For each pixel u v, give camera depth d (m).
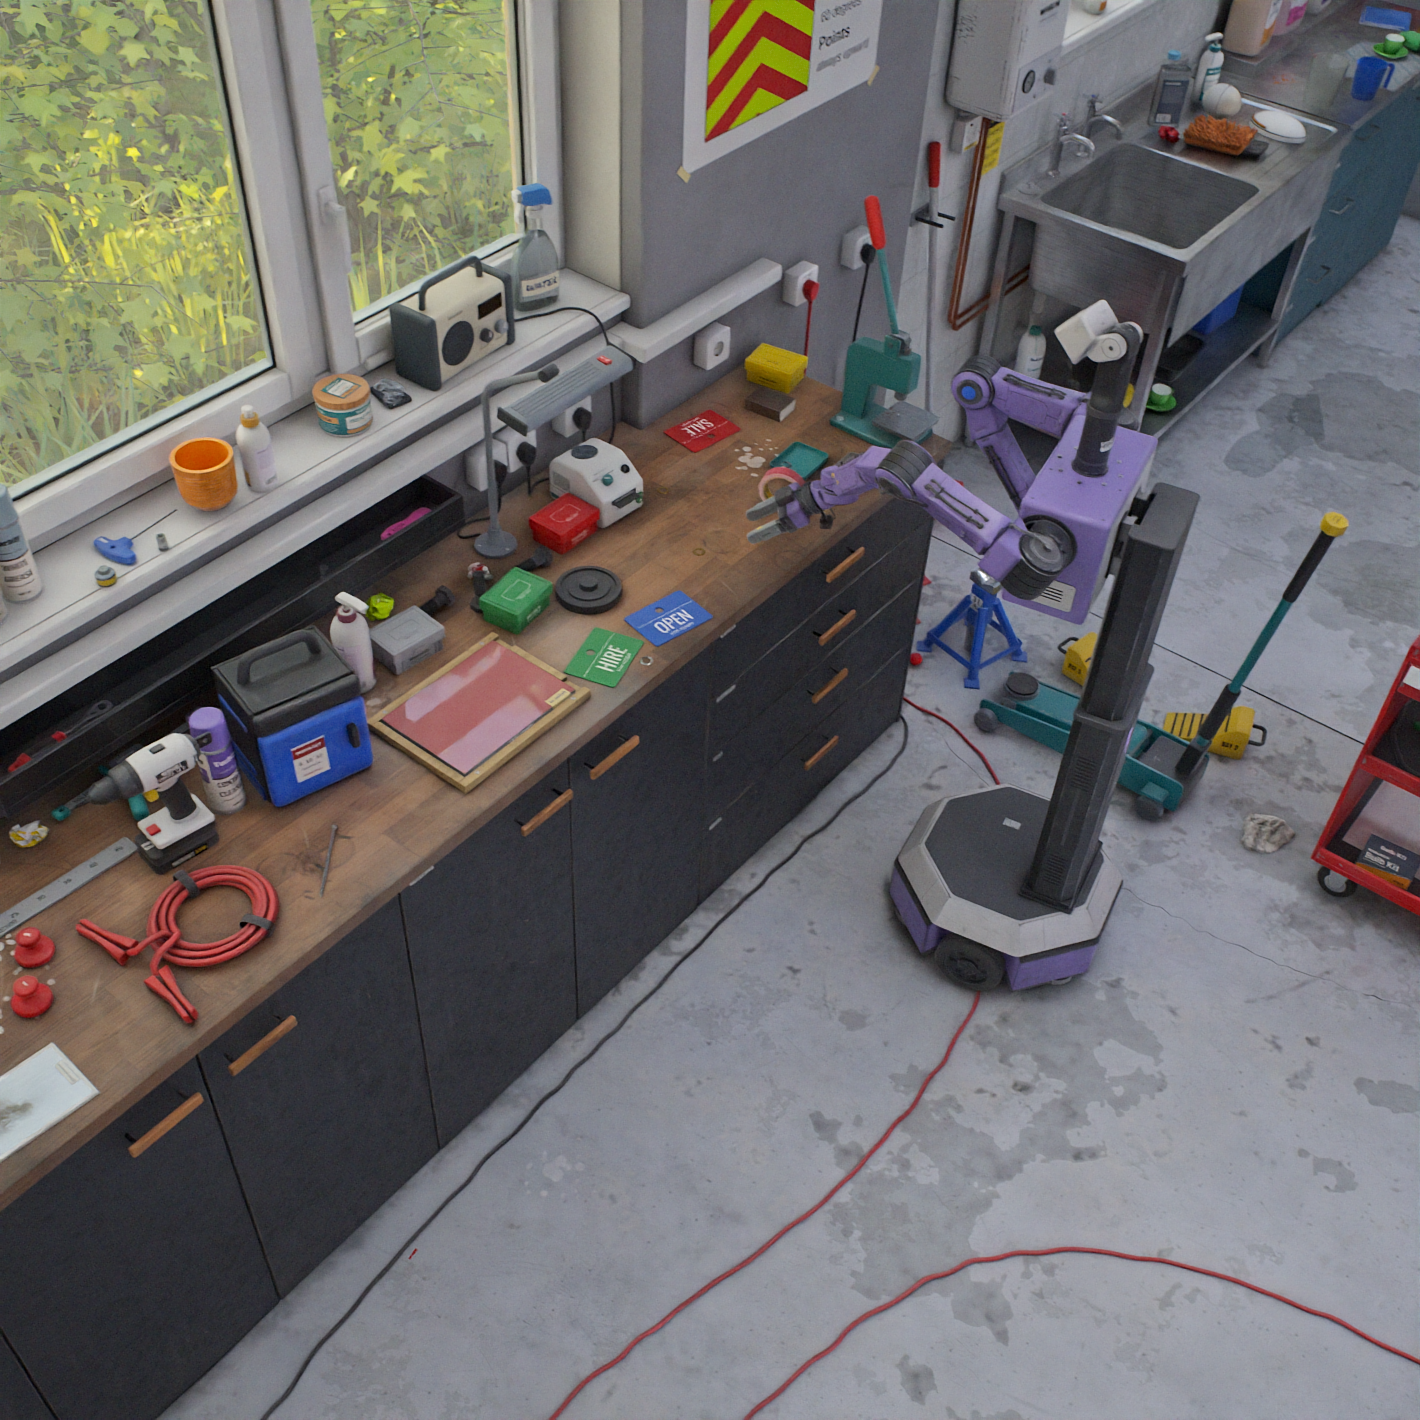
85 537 2.834
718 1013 3.705
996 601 4.492
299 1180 2.995
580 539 3.412
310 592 3.001
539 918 3.264
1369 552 5.044
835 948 3.852
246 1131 2.767
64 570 2.768
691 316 3.590
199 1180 2.723
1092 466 2.969
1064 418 3.205
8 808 2.661
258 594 3.058
